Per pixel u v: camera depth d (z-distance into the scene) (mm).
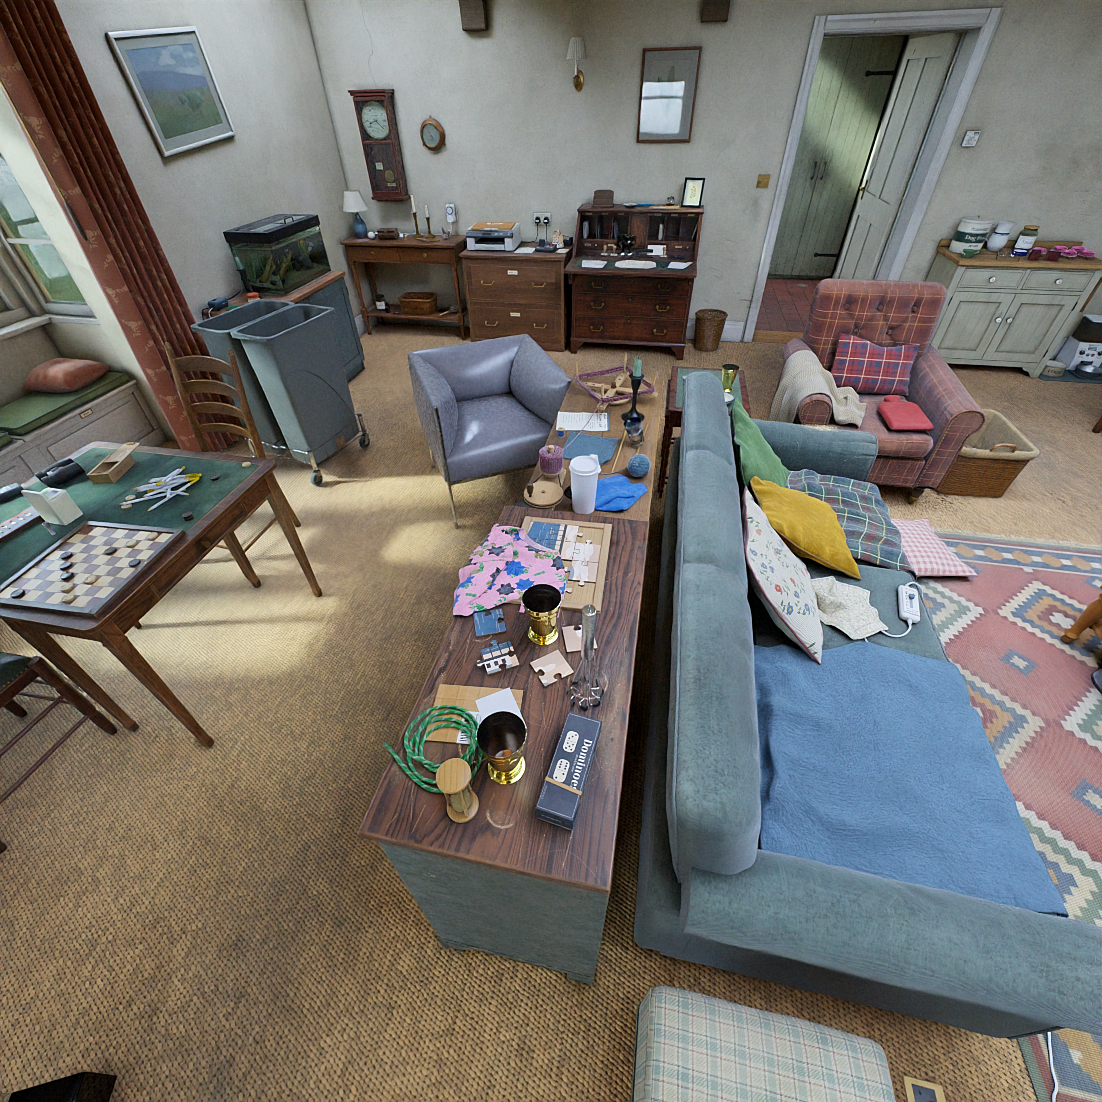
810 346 3012
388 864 1608
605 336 4462
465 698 1077
